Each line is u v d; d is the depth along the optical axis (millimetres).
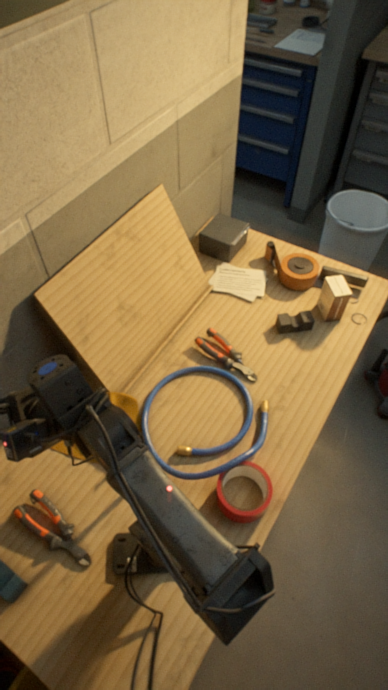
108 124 874
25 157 737
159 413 1035
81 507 908
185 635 769
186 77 1024
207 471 885
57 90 730
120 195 1010
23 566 841
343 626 1439
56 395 555
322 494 1707
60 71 717
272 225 2695
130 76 864
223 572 470
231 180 1504
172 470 919
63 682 732
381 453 1803
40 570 836
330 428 1874
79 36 719
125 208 1048
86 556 846
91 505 910
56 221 869
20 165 736
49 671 741
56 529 882
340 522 1642
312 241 2600
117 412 559
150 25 847
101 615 789
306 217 2709
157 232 1100
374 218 2285
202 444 987
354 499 1693
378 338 2159
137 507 483
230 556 479
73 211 899
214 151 1308
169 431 1007
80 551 846
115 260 1012
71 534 868
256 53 2224
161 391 1071
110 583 822
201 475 885
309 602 1484
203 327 1191
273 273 1312
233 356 1107
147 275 1089
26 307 904
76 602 803
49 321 988
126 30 800
